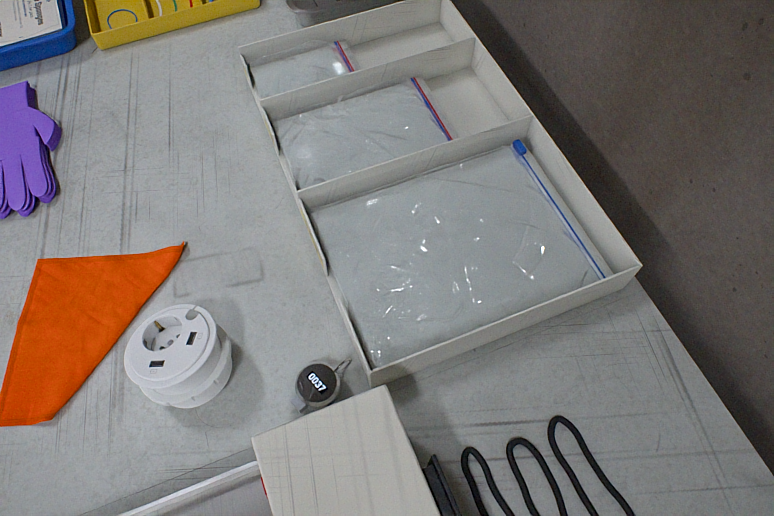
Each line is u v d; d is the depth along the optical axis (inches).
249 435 22.89
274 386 23.86
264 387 23.85
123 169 29.70
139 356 21.64
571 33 26.84
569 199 27.43
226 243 27.35
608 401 23.29
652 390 23.48
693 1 19.69
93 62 33.78
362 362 23.22
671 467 21.98
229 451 22.59
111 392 23.85
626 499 21.45
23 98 31.43
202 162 29.82
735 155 20.27
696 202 22.91
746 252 21.31
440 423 22.99
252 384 23.92
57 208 28.56
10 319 25.58
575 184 26.45
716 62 19.67
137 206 28.52
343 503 16.64
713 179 21.64
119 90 32.57
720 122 20.40
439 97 31.58
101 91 32.56
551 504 21.42
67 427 23.16
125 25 33.47
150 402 23.61
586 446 22.19
